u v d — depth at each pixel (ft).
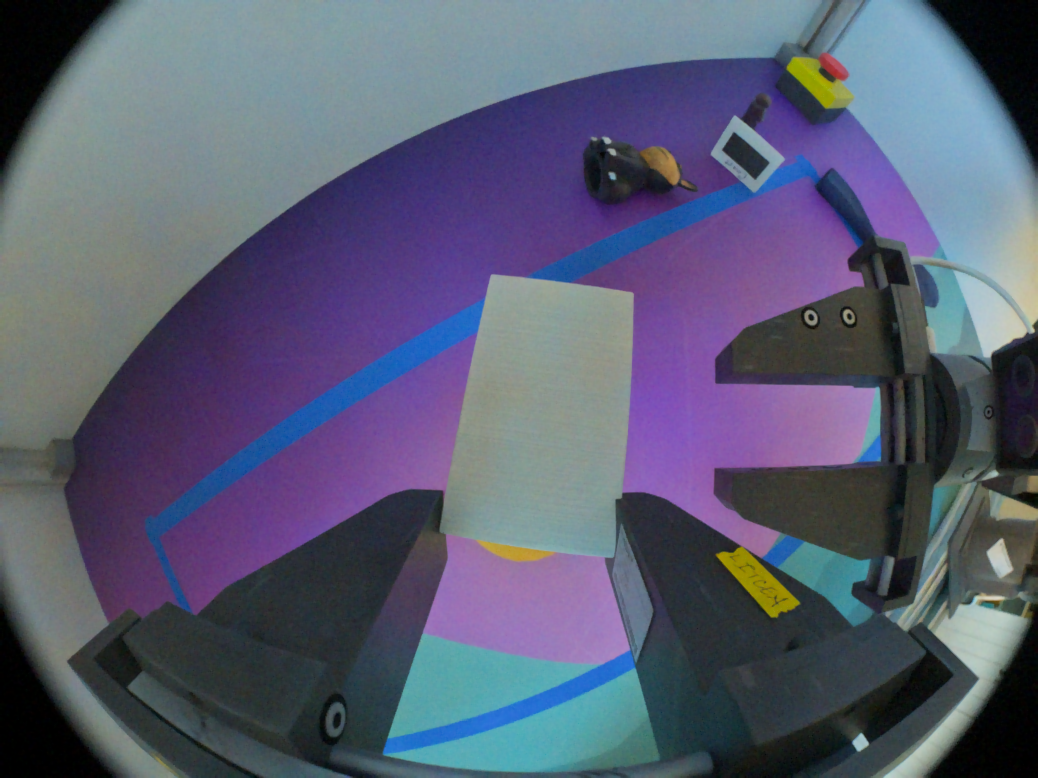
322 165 0.734
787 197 0.792
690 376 0.726
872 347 0.300
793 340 0.333
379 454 0.710
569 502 0.329
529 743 0.615
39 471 0.523
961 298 0.766
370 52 0.509
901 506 0.252
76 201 0.285
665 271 0.757
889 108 0.675
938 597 0.571
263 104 0.477
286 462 0.707
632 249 0.763
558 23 0.616
